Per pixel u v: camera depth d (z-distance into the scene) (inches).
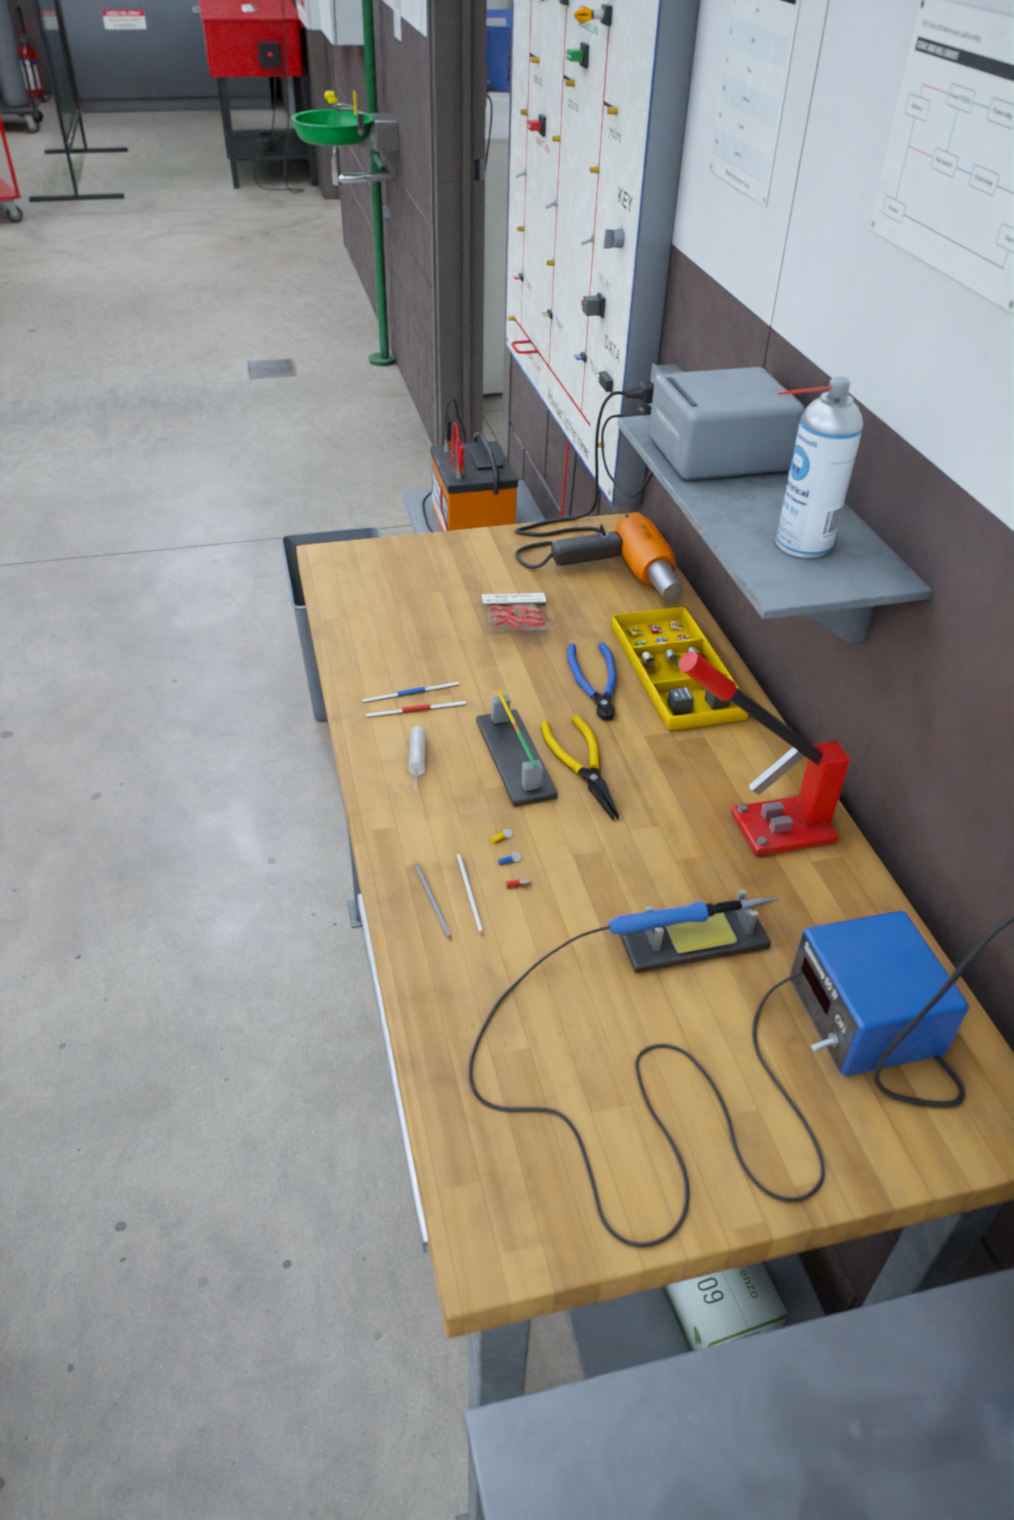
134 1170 76.78
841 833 53.53
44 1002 87.36
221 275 224.79
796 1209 38.90
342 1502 61.99
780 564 48.34
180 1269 71.65
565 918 48.95
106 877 97.71
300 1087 82.10
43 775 107.77
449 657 63.94
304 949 92.07
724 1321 58.26
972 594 44.41
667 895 50.15
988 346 41.42
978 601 44.10
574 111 76.19
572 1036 44.21
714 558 69.10
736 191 59.45
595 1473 32.53
